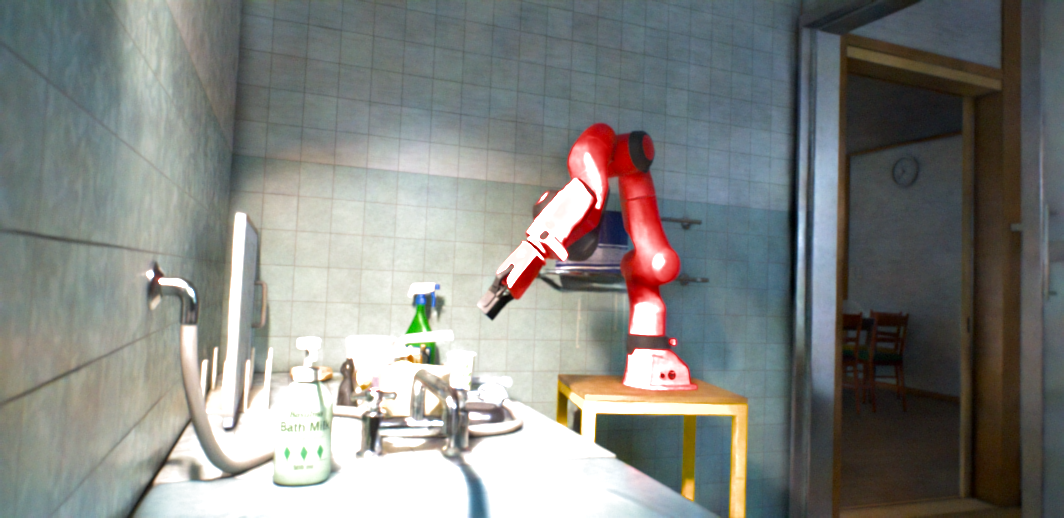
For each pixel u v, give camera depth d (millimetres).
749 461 2688
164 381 1042
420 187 2239
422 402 1181
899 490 3420
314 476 984
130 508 843
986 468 3286
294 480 972
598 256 2358
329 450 1008
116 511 766
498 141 2344
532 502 1066
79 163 554
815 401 2709
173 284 892
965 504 3235
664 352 1929
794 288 2750
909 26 3101
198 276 1387
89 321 611
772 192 2772
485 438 1326
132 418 822
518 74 2379
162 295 897
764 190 2758
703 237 2642
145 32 767
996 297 3285
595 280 2464
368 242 2172
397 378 1374
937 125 6394
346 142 2156
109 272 671
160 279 884
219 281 1860
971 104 3445
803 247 2754
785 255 2787
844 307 7762
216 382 1709
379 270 2182
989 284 3321
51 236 498
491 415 1410
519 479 1078
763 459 2714
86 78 559
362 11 2187
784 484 2748
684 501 990
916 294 6903
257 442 1215
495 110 2343
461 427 1198
